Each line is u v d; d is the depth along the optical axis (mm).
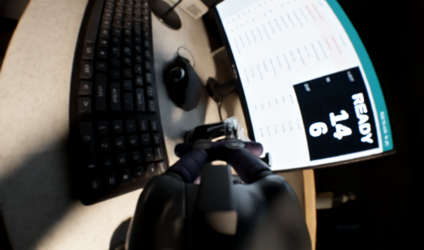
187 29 383
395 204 744
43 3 78
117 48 163
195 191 64
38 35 83
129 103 170
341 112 192
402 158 745
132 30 192
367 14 673
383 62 826
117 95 158
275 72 264
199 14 419
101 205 129
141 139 176
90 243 102
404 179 707
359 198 1055
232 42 318
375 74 144
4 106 58
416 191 551
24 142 74
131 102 173
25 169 71
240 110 588
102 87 142
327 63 199
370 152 159
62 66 113
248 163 103
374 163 952
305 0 199
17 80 69
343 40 172
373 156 156
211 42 519
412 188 615
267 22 260
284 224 52
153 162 189
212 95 399
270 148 280
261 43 275
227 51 330
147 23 215
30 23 71
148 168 174
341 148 194
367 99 159
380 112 146
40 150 87
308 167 234
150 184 72
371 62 146
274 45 258
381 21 648
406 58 531
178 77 249
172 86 265
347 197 338
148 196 66
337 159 199
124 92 172
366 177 1024
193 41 396
